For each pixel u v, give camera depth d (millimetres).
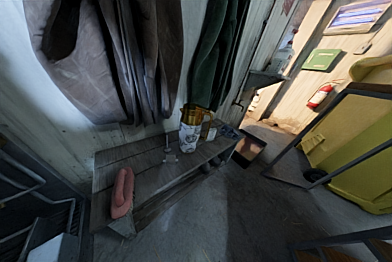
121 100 404
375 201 865
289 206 844
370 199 889
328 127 1170
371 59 926
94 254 496
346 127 955
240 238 629
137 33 316
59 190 455
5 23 227
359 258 639
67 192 481
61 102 340
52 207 475
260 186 959
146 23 290
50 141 373
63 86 301
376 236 354
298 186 1011
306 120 1950
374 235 359
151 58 335
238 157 1123
